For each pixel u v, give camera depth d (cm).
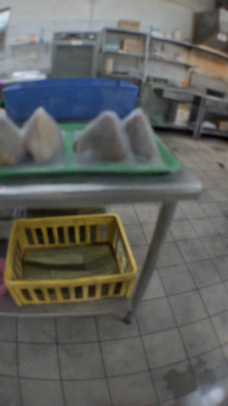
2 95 280.4
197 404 51.9
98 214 97.8
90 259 93.9
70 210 99.9
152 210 167.7
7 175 39.3
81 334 86.3
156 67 296.1
